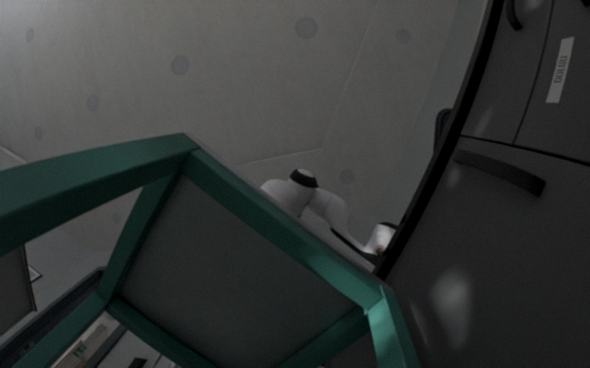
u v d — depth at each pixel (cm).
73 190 14.0
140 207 33.7
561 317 13.6
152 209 33.5
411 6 170.2
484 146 33.3
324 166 214.9
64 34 225.8
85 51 229.4
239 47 214.6
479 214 30.2
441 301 31.0
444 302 30.4
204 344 44.1
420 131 180.2
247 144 237.9
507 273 22.0
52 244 247.6
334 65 210.0
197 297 40.8
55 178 13.3
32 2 216.0
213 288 39.8
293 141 232.3
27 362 22.7
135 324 41.3
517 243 22.1
